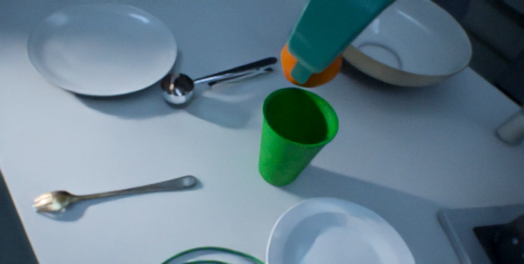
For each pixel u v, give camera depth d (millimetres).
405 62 684
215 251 429
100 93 509
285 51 412
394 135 593
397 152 573
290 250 434
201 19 677
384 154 566
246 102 576
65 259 394
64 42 570
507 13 2157
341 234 463
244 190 484
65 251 399
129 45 594
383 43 711
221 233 443
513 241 449
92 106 518
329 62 308
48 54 545
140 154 487
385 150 571
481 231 492
